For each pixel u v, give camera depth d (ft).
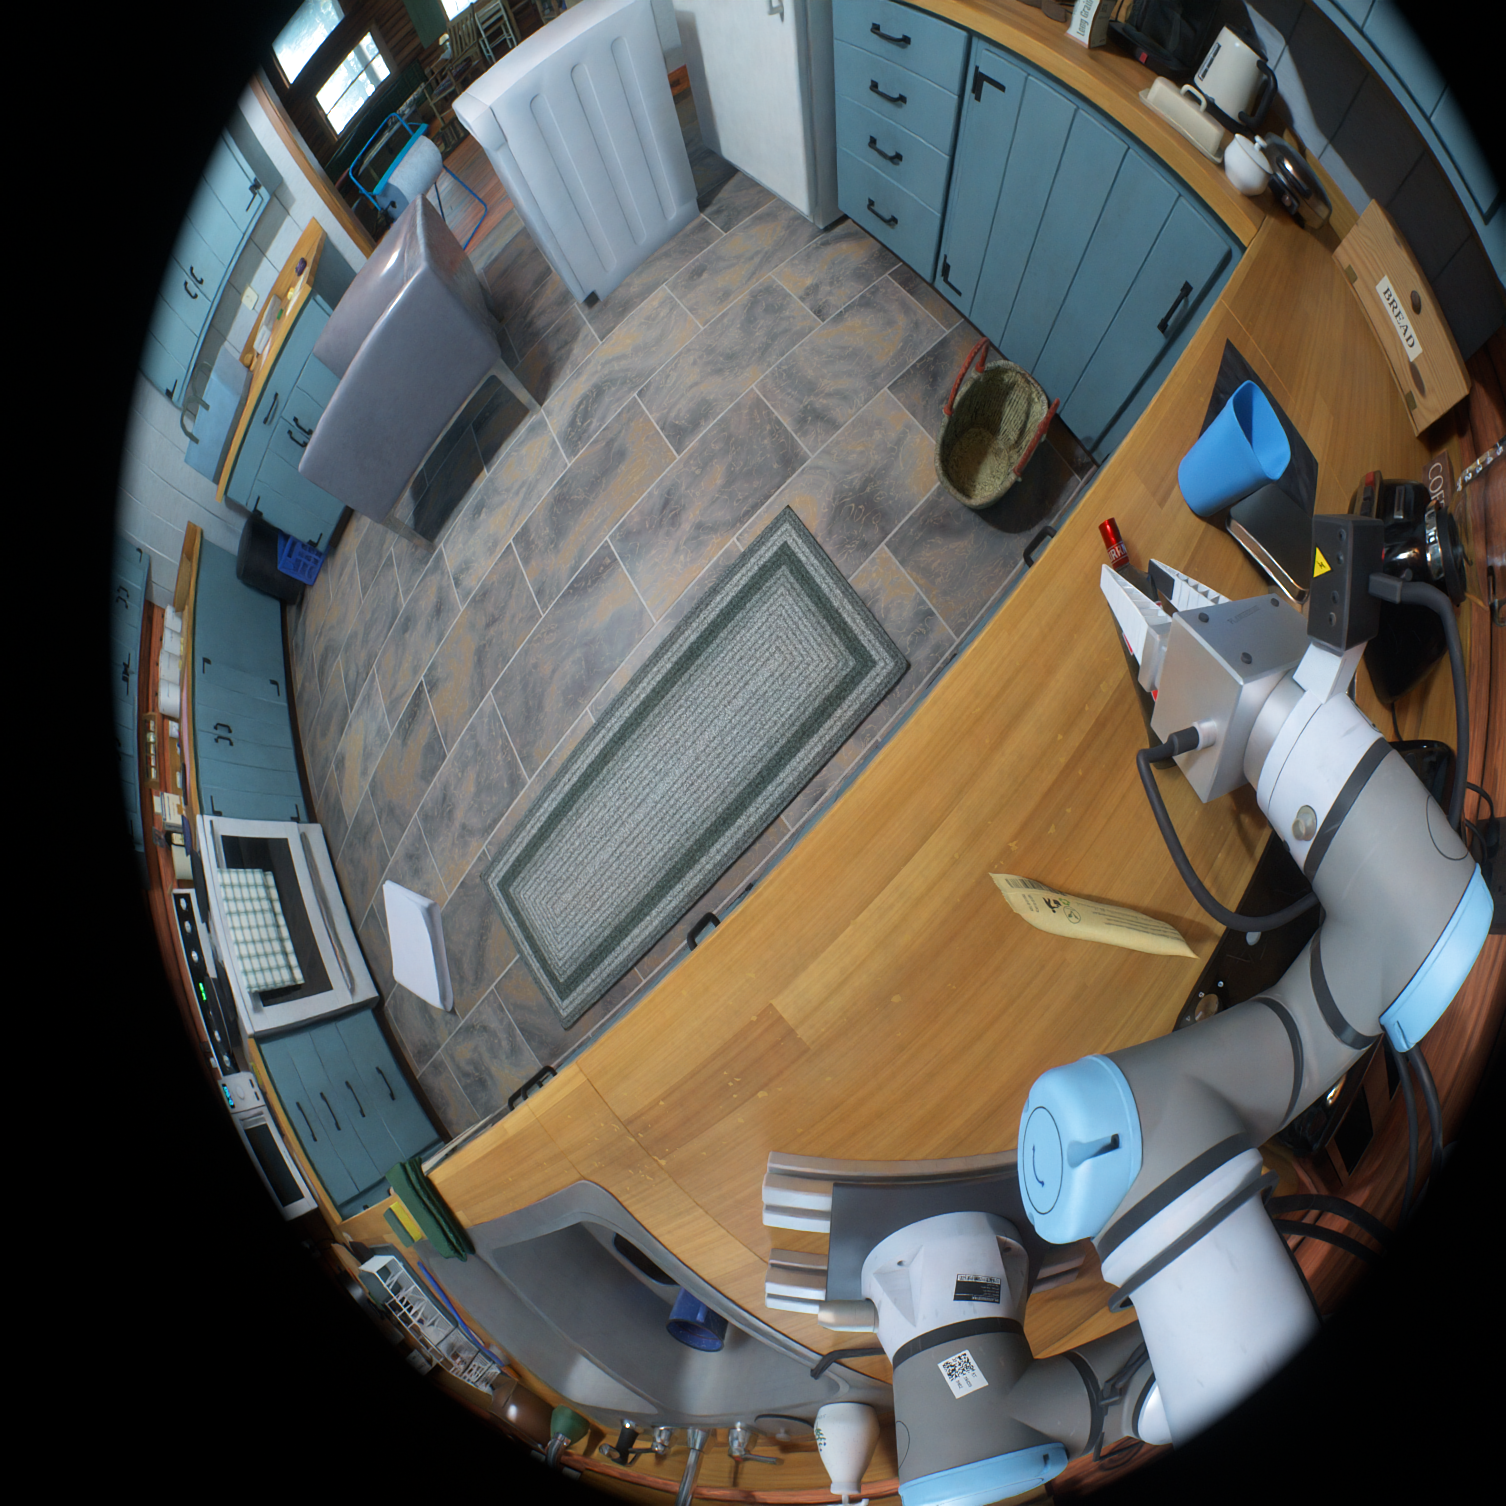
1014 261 3.294
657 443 4.473
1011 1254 0.560
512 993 3.442
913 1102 0.851
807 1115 0.846
